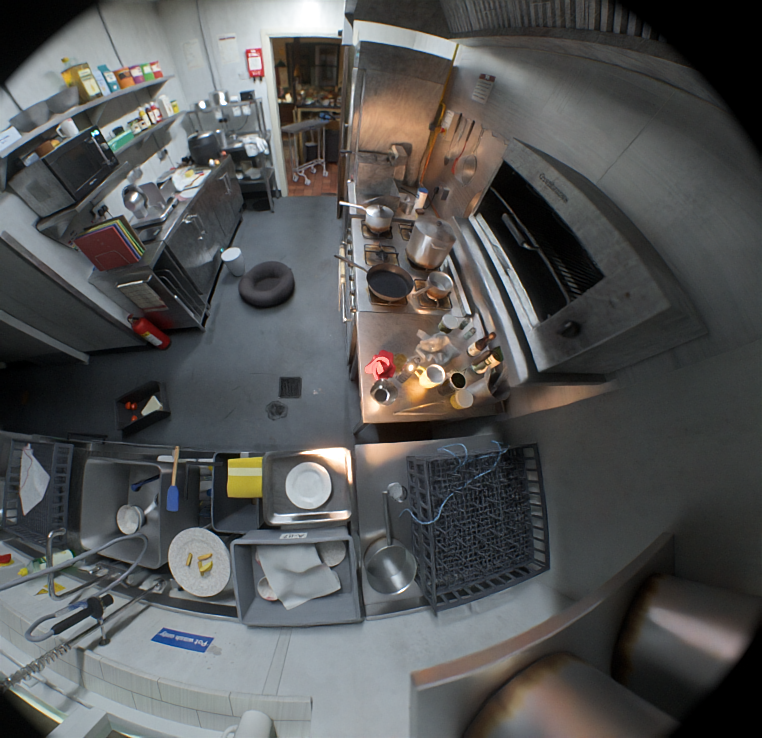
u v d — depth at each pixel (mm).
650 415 321
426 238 969
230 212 1960
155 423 1538
